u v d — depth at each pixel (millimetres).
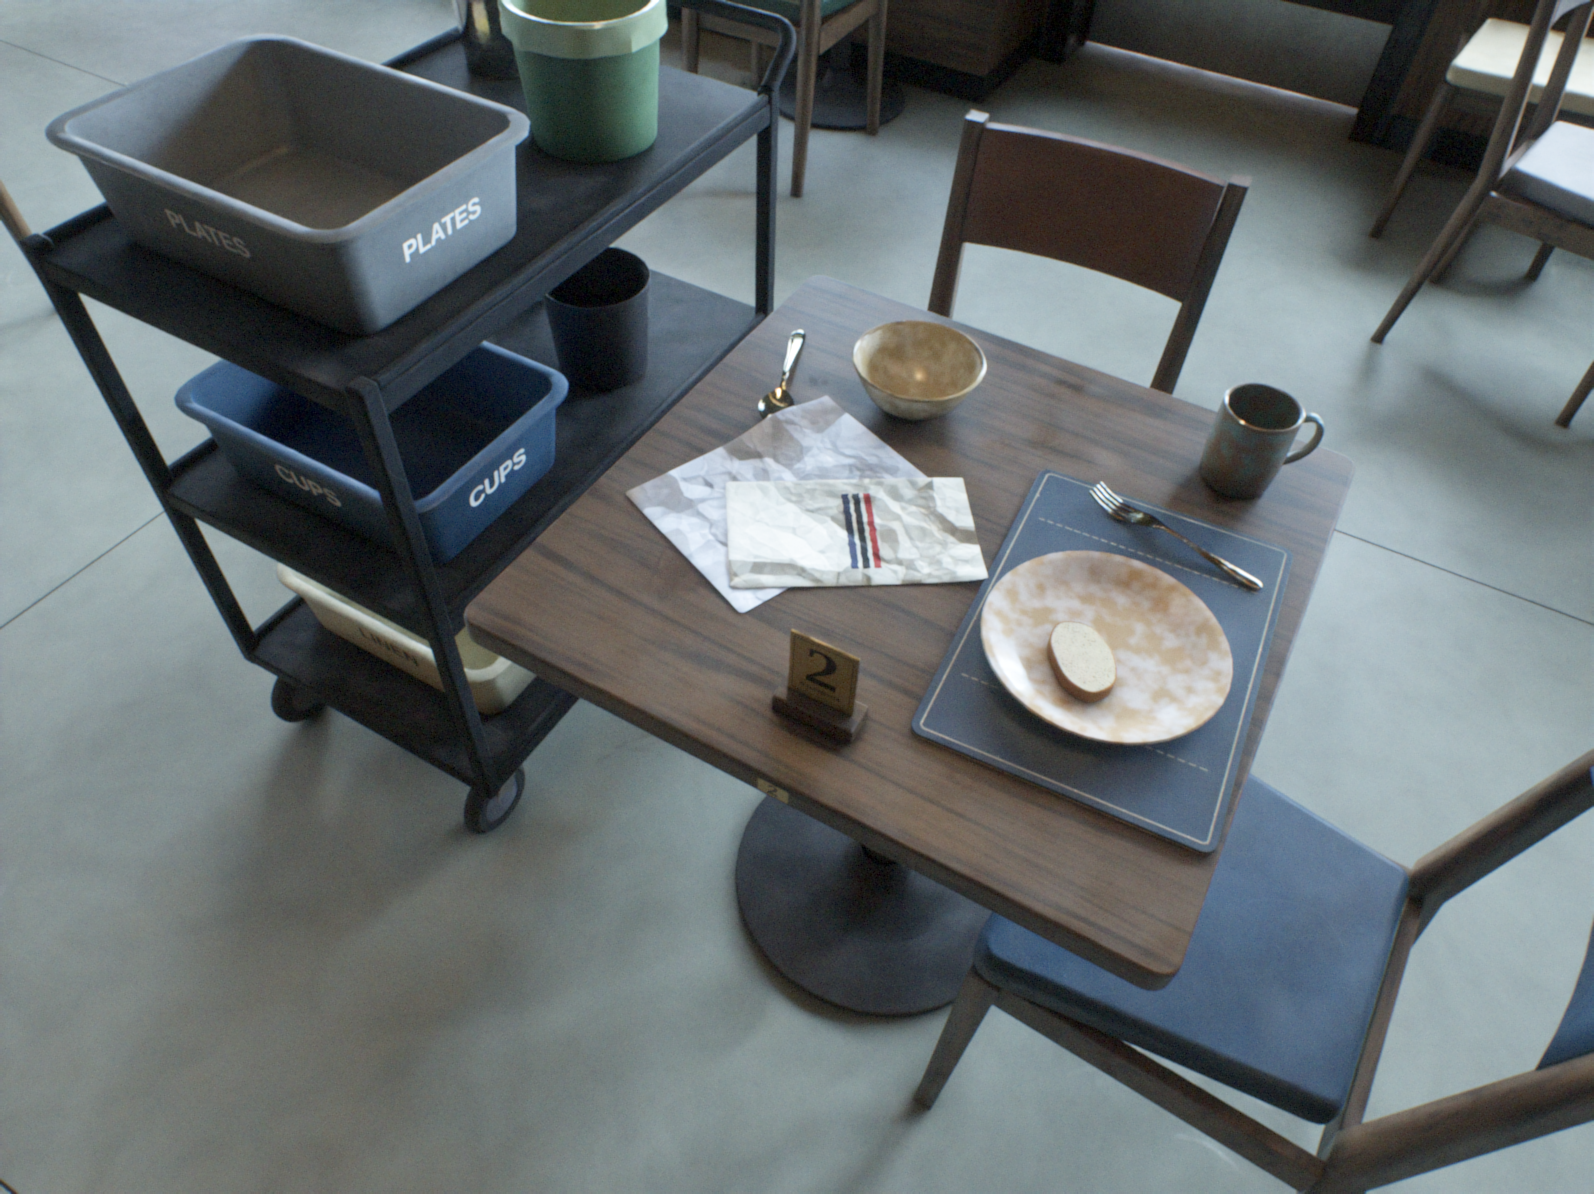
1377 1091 1518
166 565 2080
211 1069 1486
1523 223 2342
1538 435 2473
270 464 1396
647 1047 1524
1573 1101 805
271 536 1418
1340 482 1216
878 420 1260
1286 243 2979
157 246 1200
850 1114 1475
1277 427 1187
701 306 1786
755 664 1022
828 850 1692
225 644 1962
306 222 1266
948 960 1600
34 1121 1436
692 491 1170
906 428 1252
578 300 1663
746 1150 1442
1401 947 1221
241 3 3790
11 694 1876
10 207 2428
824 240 2912
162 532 2136
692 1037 1535
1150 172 1476
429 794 1775
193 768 1792
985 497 1181
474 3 1454
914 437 1242
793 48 1507
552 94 1321
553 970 1591
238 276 1155
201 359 2493
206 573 1588
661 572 1093
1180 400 1302
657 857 1715
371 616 1777
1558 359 2667
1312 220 3064
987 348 1358
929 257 2874
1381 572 2174
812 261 2843
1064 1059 1532
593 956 1607
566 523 1134
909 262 2855
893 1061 1523
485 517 1420
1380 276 2886
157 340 2534
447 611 1329
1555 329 2751
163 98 1224
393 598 1356
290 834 1720
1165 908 874
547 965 1596
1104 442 1247
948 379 1283
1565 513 2305
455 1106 1465
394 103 1255
